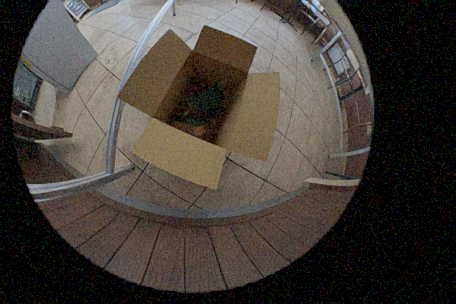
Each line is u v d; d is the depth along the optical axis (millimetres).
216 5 917
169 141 271
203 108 453
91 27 825
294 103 622
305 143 544
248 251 109
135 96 269
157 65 297
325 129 583
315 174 468
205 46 359
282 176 486
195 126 378
